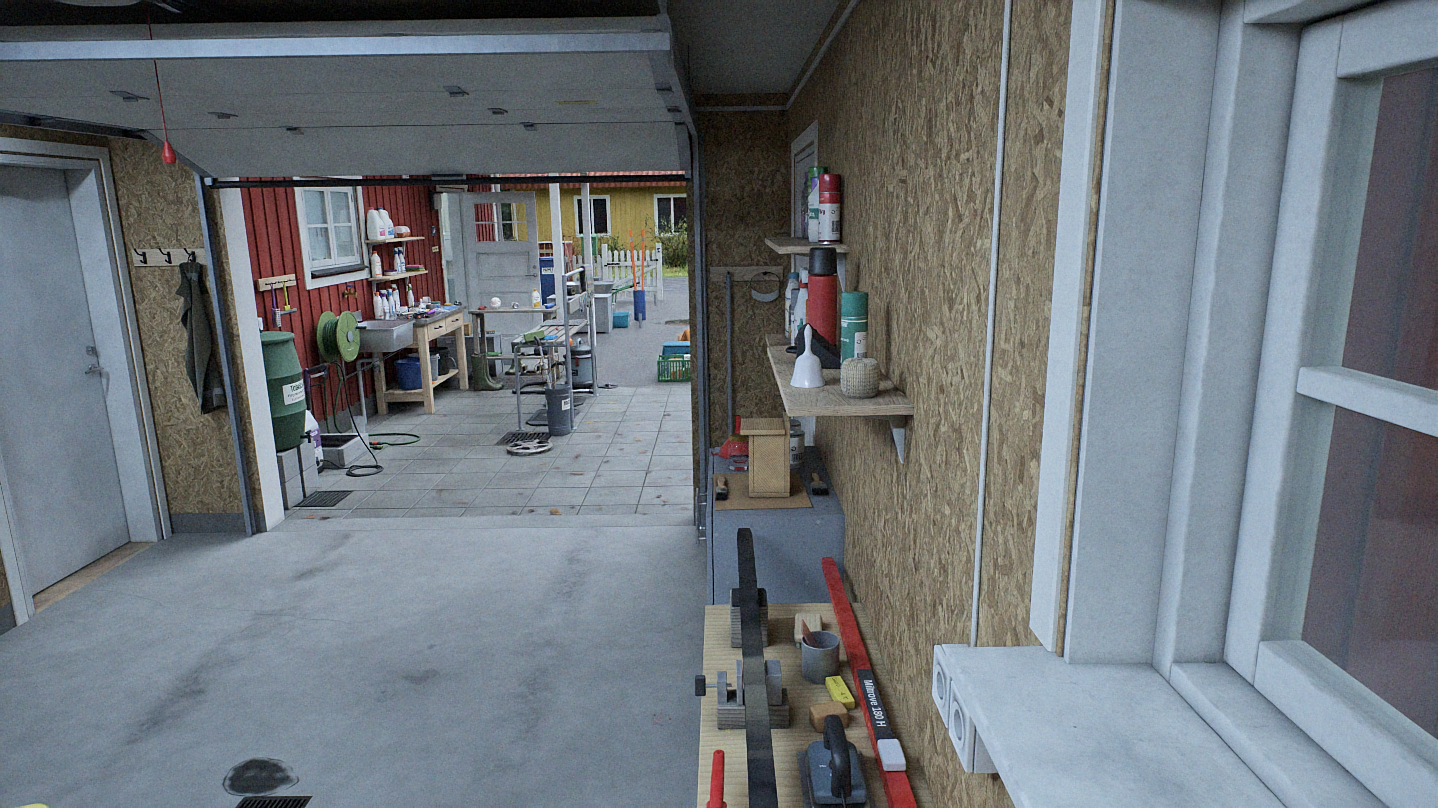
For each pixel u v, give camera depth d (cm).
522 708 311.5
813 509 256.9
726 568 255.4
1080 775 71.6
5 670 343.2
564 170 438.3
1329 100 68.7
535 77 268.3
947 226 132.4
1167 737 76.5
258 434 482.1
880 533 194.0
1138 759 73.5
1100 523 85.5
